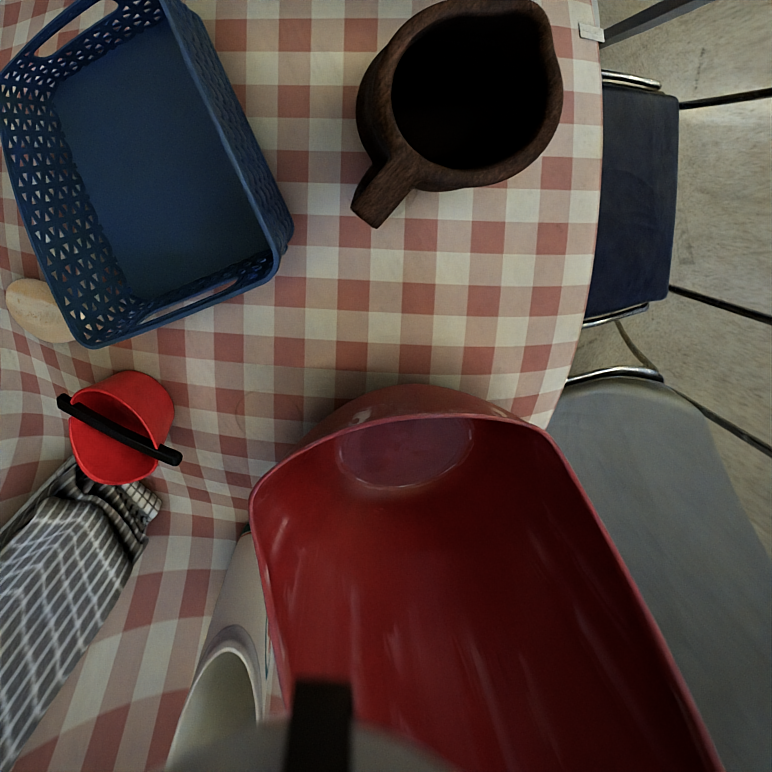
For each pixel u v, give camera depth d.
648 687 0.289
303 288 0.436
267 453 0.453
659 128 0.646
